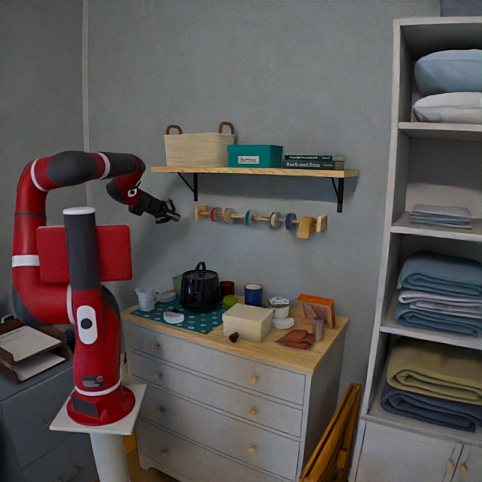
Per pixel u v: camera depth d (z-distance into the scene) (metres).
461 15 0.846
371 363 1.131
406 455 1.111
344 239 1.524
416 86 1.247
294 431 1.271
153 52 1.809
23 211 1.048
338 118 1.438
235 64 1.605
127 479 1.145
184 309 1.639
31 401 1.325
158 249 2.043
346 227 1.510
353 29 1.333
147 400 1.638
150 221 2.032
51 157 1.052
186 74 1.740
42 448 1.374
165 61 1.784
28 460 1.315
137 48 1.855
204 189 1.817
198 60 1.692
